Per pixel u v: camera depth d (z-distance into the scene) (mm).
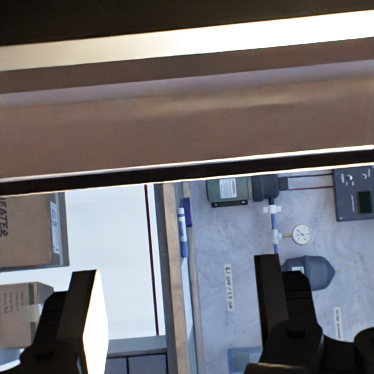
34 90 699
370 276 3433
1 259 3110
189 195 3441
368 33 515
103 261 3920
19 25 470
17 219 3121
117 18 469
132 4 469
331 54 693
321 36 511
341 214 3384
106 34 469
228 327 3445
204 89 726
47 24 470
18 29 470
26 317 3051
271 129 731
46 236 3111
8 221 3121
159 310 3900
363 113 729
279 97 730
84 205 3934
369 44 692
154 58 697
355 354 234
